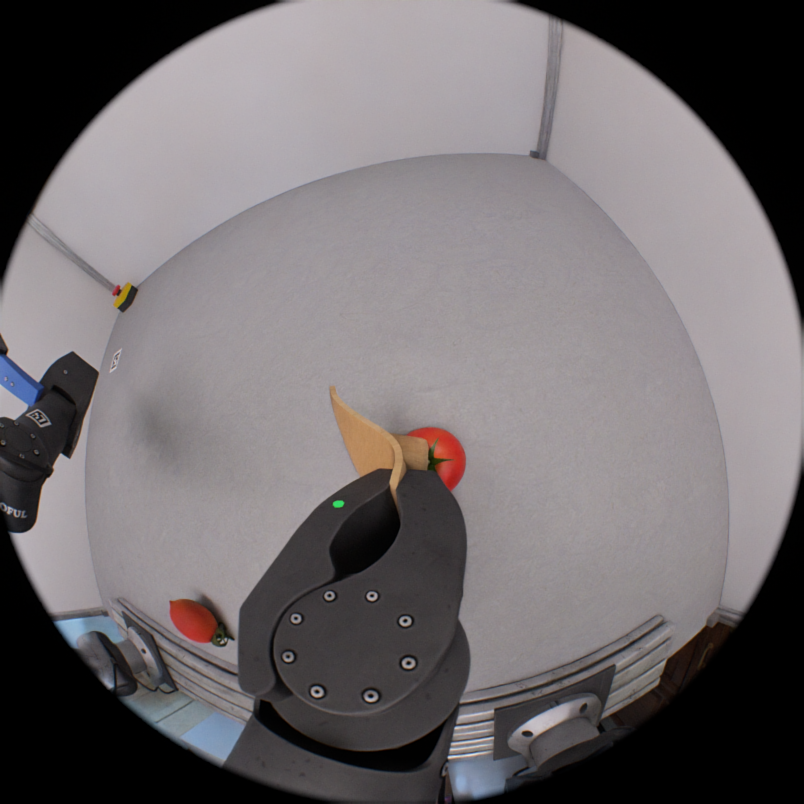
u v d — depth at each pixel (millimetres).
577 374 230
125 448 304
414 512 94
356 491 113
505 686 131
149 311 419
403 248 316
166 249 459
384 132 354
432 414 242
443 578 62
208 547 229
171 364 332
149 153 189
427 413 243
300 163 391
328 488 235
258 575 213
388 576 65
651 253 238
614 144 178
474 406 238
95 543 253
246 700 117
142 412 317
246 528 232
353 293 302
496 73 194
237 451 261
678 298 214
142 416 314
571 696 82
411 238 321
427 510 95
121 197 234
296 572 66
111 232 295
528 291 268
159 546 236
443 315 273
